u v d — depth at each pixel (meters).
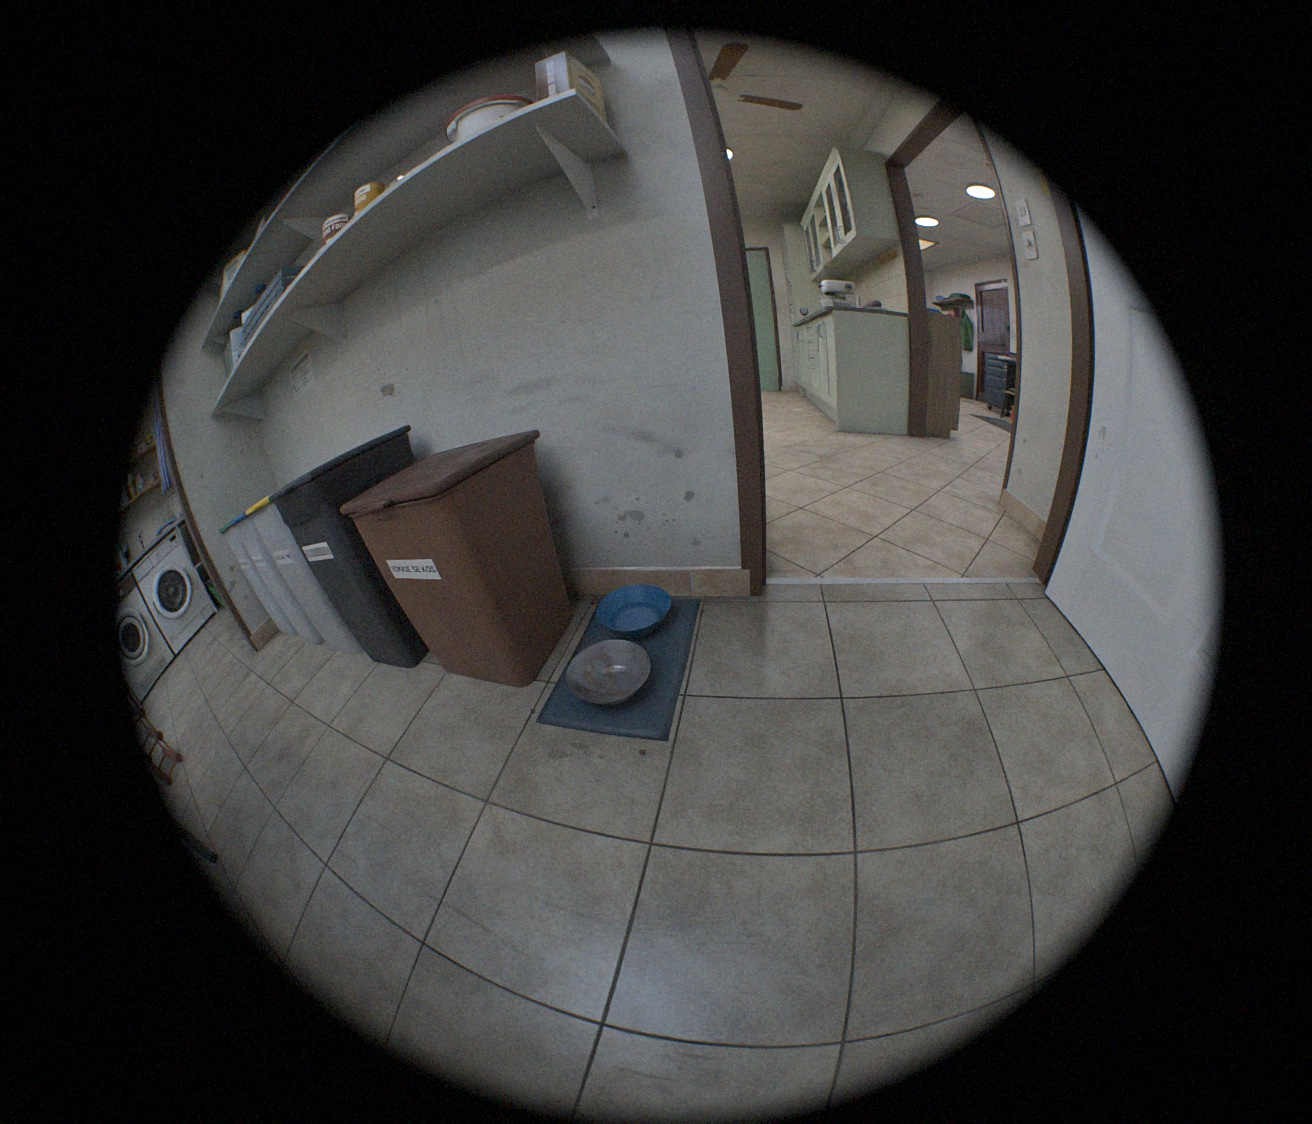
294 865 0.338
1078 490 0.557
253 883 0.243
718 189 0.445
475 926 0.347
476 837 0.484
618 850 0.470
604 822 0.512
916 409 2.109
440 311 0.660
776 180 2.157
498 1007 0.234
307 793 0.501
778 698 0.682
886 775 0.499
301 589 0.795
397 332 0.695
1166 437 0.218
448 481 0.510
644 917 0.376
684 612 0.930
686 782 0.562
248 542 0.758
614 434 0.795
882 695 0.636
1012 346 3.057
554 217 0.517
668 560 0.955
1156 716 0.261
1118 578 0.437
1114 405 0.355
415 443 0.887
